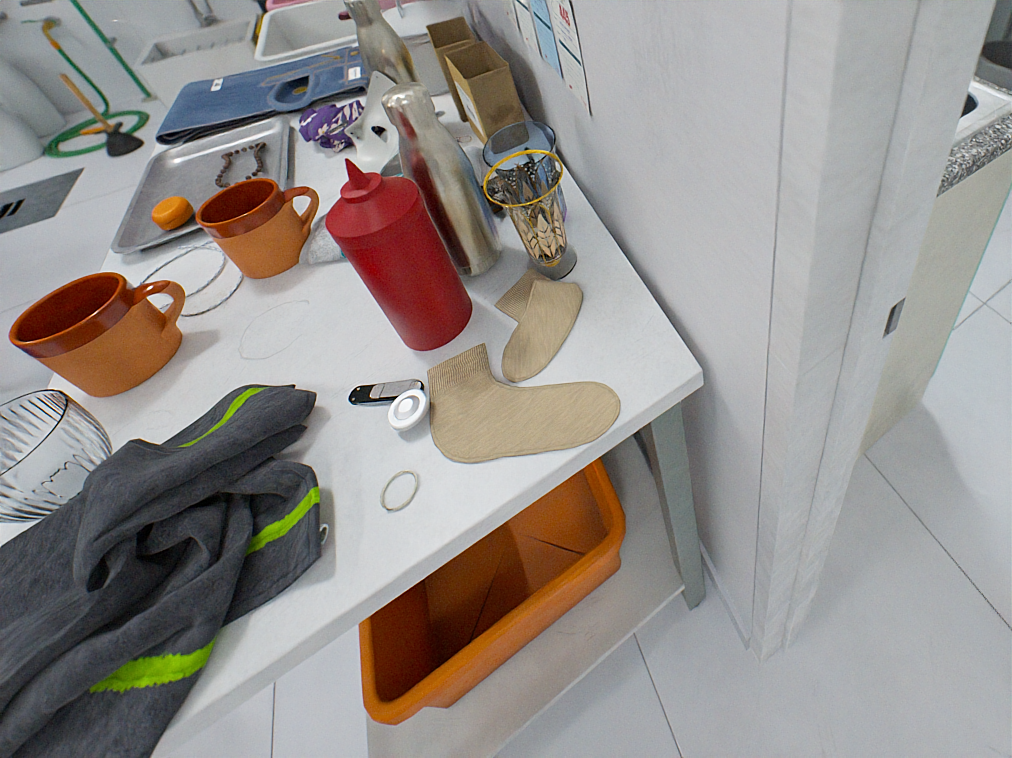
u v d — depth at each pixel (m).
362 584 0.390
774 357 0.375
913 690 0.901
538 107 0.883
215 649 0.365
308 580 0.394
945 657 0.932
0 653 0.350
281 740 0.899
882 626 0.970
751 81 0.272
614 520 0.798
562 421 0.477
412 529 0.417
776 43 0.242
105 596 0.351
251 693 0.361
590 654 0.831
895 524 1.097
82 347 0.490
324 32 1.558
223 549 0.397
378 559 0.402
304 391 0.492
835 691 0.906
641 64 0.399
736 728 0.878
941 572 1.028
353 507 0.432
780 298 0.333
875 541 1.075
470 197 0.565
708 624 0.987
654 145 0.439
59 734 0.333
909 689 0.903
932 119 0.259
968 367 1.365
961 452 1.201
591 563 0.758
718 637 0.971
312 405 0.485
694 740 0.870
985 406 1.282
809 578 0.706
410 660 0.765
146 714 0.331
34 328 0.501
